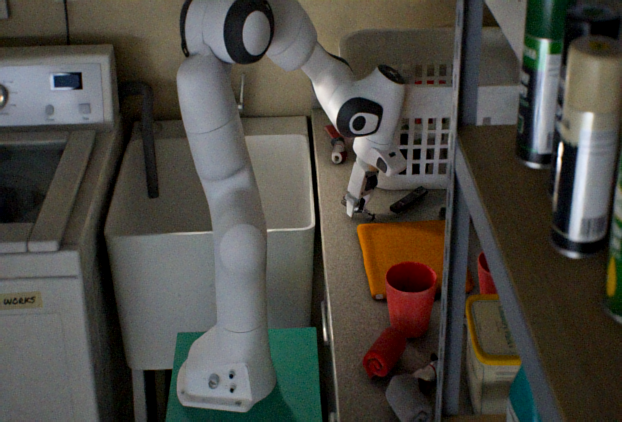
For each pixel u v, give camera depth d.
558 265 1.052
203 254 2.270
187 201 2.736
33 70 2.524
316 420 1.957
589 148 1.011
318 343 3.107
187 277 2.296
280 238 2.261
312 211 2.323
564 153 1.034
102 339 2.312
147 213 2.742
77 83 2.534
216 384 1.982
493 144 1.299
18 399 2.215
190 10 1.801
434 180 2.345
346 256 2.114
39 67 2.523
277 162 2.707
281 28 1.836
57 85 2.533
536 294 1.007
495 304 1.738
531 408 1.358
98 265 2.284
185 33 1.811
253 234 1.798
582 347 0.932
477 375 1.648
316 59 2.062
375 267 2.045
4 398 2.212
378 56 2.524
